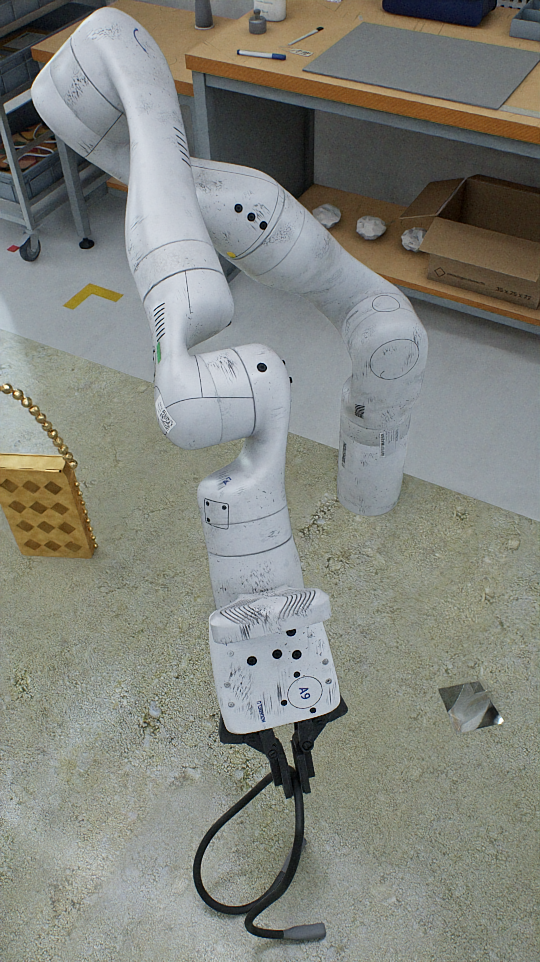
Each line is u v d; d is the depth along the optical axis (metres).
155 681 1.005
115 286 3.055
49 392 1.364
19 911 0.837
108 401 1.345
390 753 0.935
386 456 1.077
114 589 1.097
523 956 0.796
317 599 0.608
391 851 0.864
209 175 0.793
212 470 1.235
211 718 0.970
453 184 2.616
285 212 0.820
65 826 0.892
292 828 0.883
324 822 0.886
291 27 2.314
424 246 2.448
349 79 2.063
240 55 2.194
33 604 1.085
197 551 1.135
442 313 2.886
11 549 1.147
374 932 0.814
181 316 0.614
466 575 1.095
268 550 0.635
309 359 2.742
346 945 0.807
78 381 1.380
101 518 1.180
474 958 0.796
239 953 0.805
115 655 1.030
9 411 1.336
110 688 1.000
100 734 0.961
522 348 2.747
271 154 2.760
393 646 1.027
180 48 2.647
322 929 0.808
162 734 0.959
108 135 0.714
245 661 0.662
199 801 0.906
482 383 2.637
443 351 2.749
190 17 2.825
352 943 0.808
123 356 2.783
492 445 2.453
